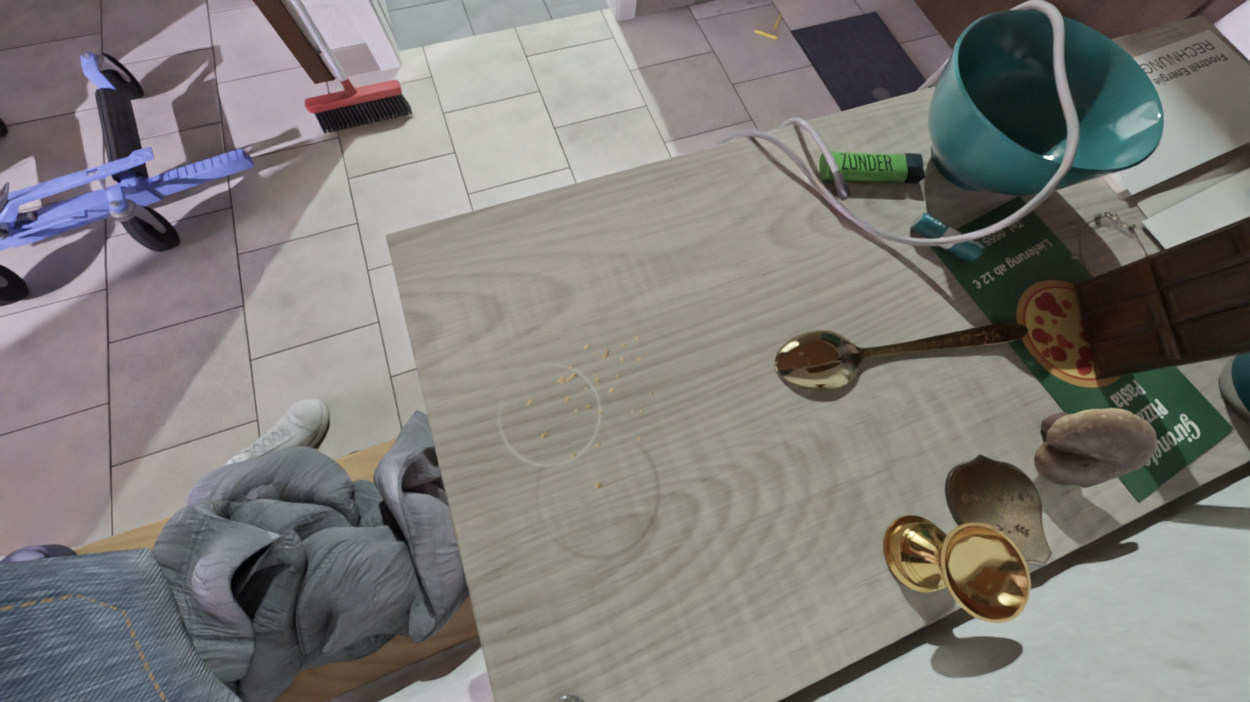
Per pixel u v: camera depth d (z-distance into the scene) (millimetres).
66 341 1088
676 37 1540
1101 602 217
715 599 229
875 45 1574
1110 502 257
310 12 1212
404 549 457
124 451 1017
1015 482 253
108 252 1168
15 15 1400
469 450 246
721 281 288
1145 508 258
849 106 1475
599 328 273
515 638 219
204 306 1136
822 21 1609
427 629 447
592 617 223
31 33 1381
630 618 224
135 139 1175
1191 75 370
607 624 223
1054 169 250
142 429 1034
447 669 486
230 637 405
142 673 121
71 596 120
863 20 1612
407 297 272
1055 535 250
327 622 466
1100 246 315
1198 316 234
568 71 1461
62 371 1065
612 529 237
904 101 349
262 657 428
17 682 100
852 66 1535
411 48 1453
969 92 325
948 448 262
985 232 269
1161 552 236
